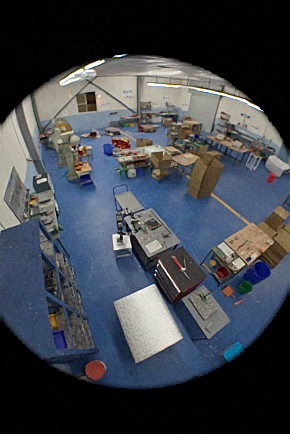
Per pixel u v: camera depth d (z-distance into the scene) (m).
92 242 3.961
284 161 7.370
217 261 3.614
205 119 11.388
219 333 2.525
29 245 1.748
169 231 3.215
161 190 5.655
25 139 4.745
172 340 1.894
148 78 10.499
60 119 7.133
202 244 3.969
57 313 1.652
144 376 2.076
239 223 4.529
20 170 3.579
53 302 1.538
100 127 11.741
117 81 9.813
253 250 2.962
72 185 5.816
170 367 2.174
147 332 1.968
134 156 5.916
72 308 2.041
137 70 5.860
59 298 1.777
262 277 2.736
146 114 12.661
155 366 2.194
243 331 2.497
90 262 3.558
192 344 2.425
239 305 2.868
